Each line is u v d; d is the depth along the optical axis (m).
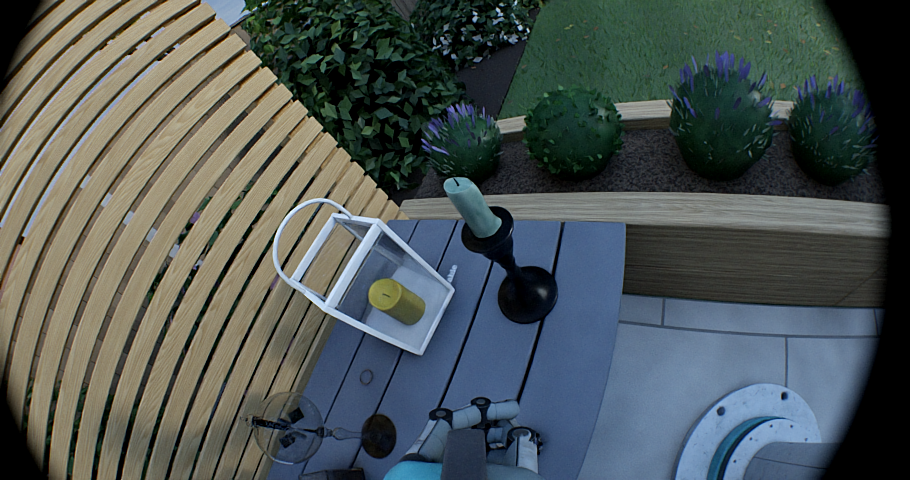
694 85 0.380
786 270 0.323
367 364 0.471
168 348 0.360
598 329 0.308
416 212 0.921
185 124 0.377
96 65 0.200
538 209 0.661
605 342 0.293
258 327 0.523
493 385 0.340
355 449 0.373
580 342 0.312
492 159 0.791
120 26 0.213
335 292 0.296
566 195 0.637
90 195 0.242
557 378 0.301
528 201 0.693
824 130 0.180
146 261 0.337
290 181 0.580
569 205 0.617
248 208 0.505
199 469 0.352
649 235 0.503
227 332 0.466
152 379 0.322
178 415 0.350
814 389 0.215
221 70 0.430
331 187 0.740
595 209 0.570
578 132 0.557
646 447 0.475
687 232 0.436
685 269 0.532
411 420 0.365
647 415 0.526
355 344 0.515
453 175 0.846
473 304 0.434
